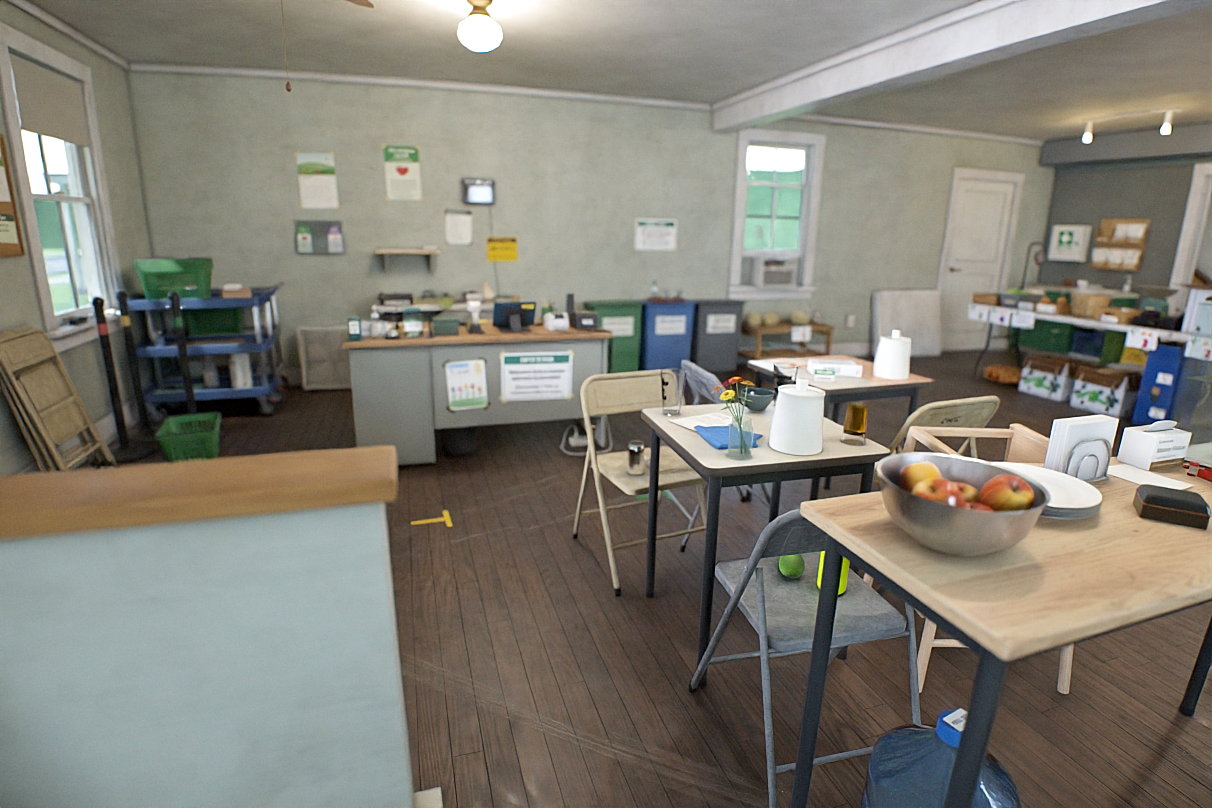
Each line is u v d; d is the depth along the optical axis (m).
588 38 3.939
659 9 3.393
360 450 0.806
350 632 0.774
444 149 5.264
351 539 0.744
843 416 4.754
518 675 1.912
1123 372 4.880
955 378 6.134
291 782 0.801
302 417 4.485
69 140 3.591
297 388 5.298
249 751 0.772
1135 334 4.616
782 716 1.761
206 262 4.224
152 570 0.681
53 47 3.443
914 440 2.047
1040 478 1.188
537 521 2.945
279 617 0.740
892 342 2.695
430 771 1.555
